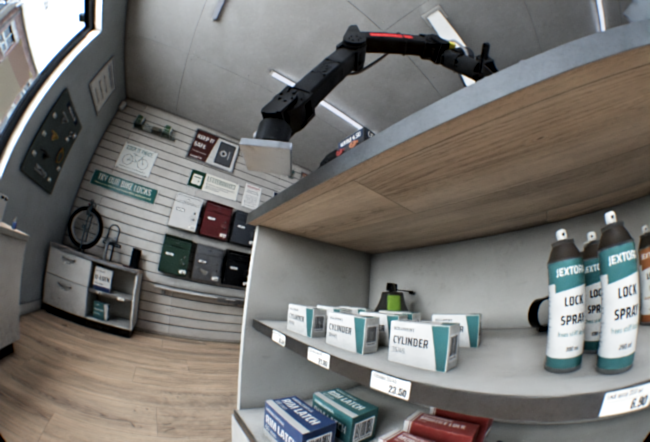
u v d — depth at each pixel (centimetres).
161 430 45.7
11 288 26.5
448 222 46.2
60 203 104.6
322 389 60.9
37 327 50.2
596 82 7.4
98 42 74.9
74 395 32.0
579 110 11.2
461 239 58.8
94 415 30.7
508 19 81.8
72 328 83.3
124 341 114.1
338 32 129.4
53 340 53.8
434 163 26.2
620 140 10.3
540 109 13.7
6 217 36.9
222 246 229.2
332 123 229.6
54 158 80.6
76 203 131.6
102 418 32.3
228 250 221.2
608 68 5.3
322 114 217.6
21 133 38.4
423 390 17.3
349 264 80.4
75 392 34.0
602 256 10.3
